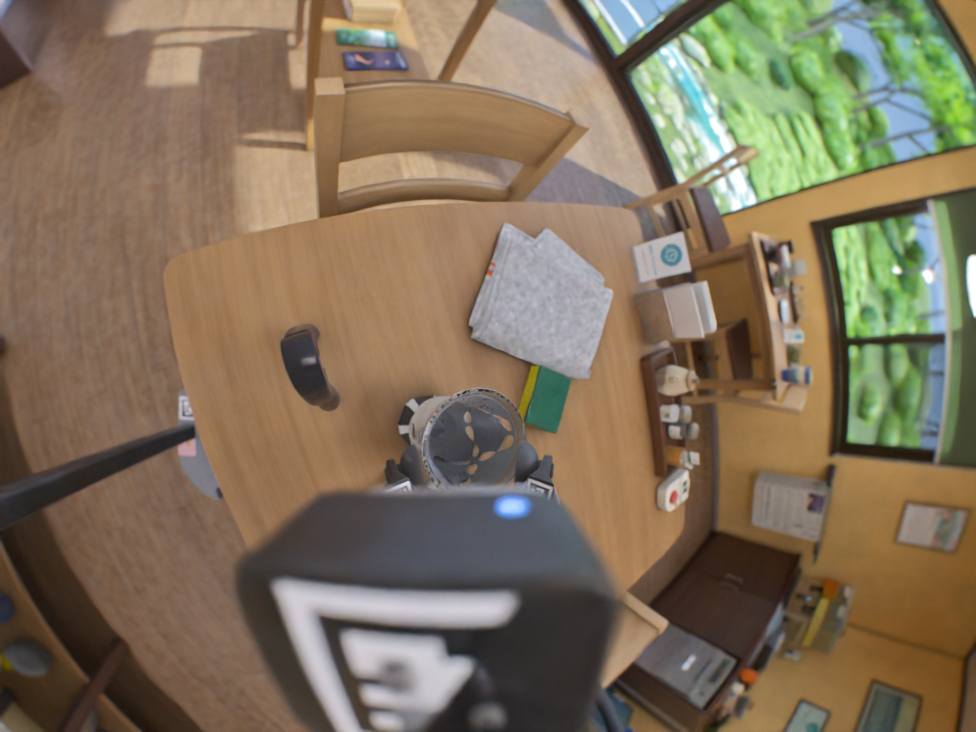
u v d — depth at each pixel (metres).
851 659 0.762
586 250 0.472
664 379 0.512
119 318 0.638
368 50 0.678
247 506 0.272
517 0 1.323
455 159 1.140
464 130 0.366
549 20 1.445
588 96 1.540
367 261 0.328
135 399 0.673
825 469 1.287
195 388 0.251
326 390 0.161
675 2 0.969
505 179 1.244
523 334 0.381
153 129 0.606
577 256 0.455
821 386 1.264
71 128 0.411
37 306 0.463
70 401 0.549
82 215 0.523
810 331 1.265
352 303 0.322
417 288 0.354
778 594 1.285
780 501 1.472
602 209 0.494
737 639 1.174
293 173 0.874
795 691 0.864
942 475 0.555
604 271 0.489
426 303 0.359
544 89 1.371
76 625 0.445
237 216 0.804
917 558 0.627
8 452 0.391
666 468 0.563
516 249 0.382
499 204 0.401
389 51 0.702
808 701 0.743
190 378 0.248
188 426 0.629
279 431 0.290
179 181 0.693
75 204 0.499
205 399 0.256
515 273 0.379
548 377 0.405
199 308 0.251
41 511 0.452
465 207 0.379
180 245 0.723
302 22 0.679
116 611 0.556
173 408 0.735
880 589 0.826
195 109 0.670
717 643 1.224
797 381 0.992
